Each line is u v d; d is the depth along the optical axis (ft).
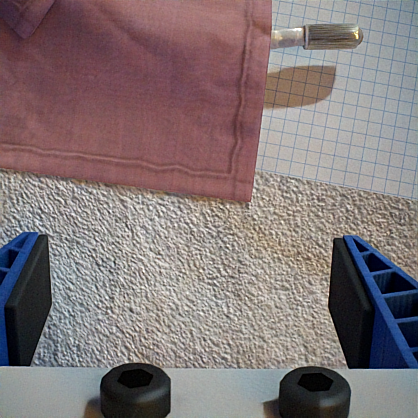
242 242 0.936
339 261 0.510
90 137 0.952
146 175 0.946
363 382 0.234
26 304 0.461
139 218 0.943
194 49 0.915
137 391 0.211
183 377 0.235
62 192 0.949
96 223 0.942
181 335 0.897
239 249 0.934
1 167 0.951
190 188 0.943
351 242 0.521
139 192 0.948
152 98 0.938
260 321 0.903
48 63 0.949
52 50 0.944
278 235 0.936
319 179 0.945
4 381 0.231
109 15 0.916
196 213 0.943
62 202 0.947
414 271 0.926
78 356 0.893
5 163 0.952
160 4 0.926
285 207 0.942
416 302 0.450
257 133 0.935
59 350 0.895
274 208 0.942
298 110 0.958
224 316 0.906
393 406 0.223
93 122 0.951
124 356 0.892
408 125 0.953
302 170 0.947
